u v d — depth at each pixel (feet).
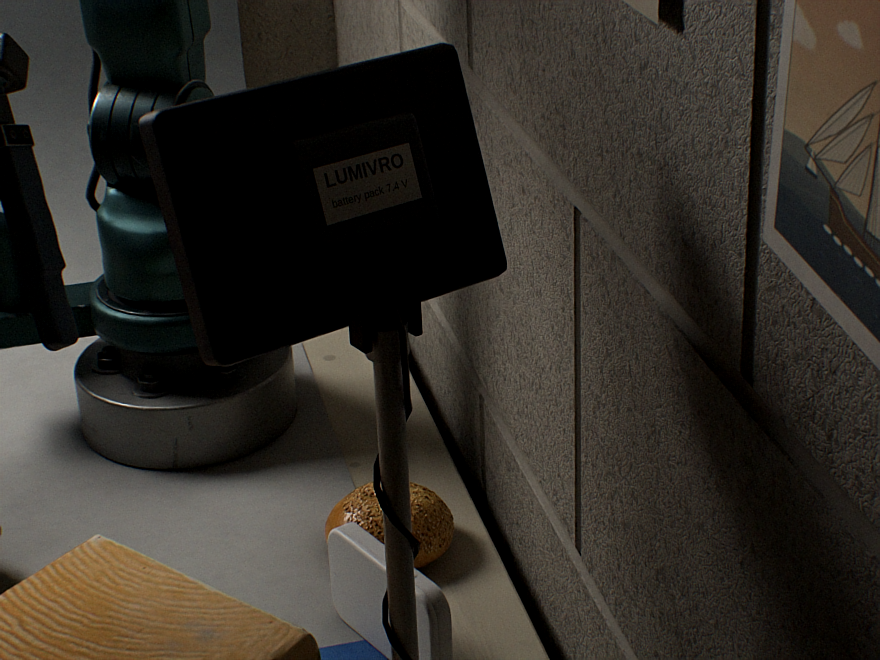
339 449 3.607
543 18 2.609
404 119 2.123
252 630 2.671
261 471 3.534
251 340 2.077
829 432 1.756
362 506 3.177
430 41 3.465
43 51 4.443
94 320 3.563
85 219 4.475
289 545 3.273
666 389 2.261
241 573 3.190
